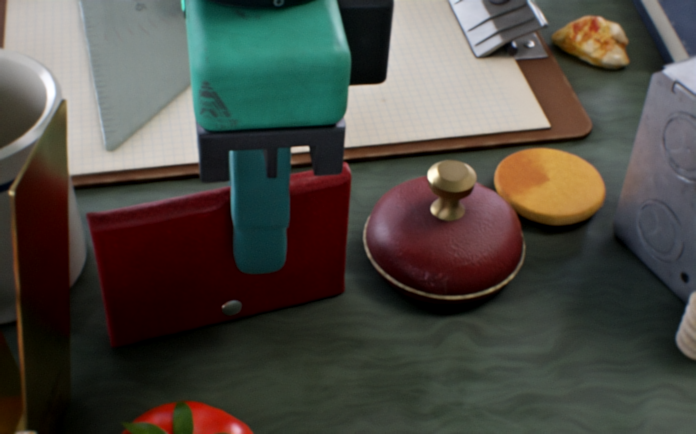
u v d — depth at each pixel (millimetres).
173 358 443
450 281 456
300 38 317
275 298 459
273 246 417
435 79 588
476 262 458
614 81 600
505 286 479
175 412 369
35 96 449
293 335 455
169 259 423
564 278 484
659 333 461
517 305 471
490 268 460
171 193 519
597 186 516
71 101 563
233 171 383
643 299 476
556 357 450
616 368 446
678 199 457
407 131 553
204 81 312
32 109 455
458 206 470
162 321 445
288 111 324
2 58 446
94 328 454
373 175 534
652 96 452
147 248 415
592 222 513
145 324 442
